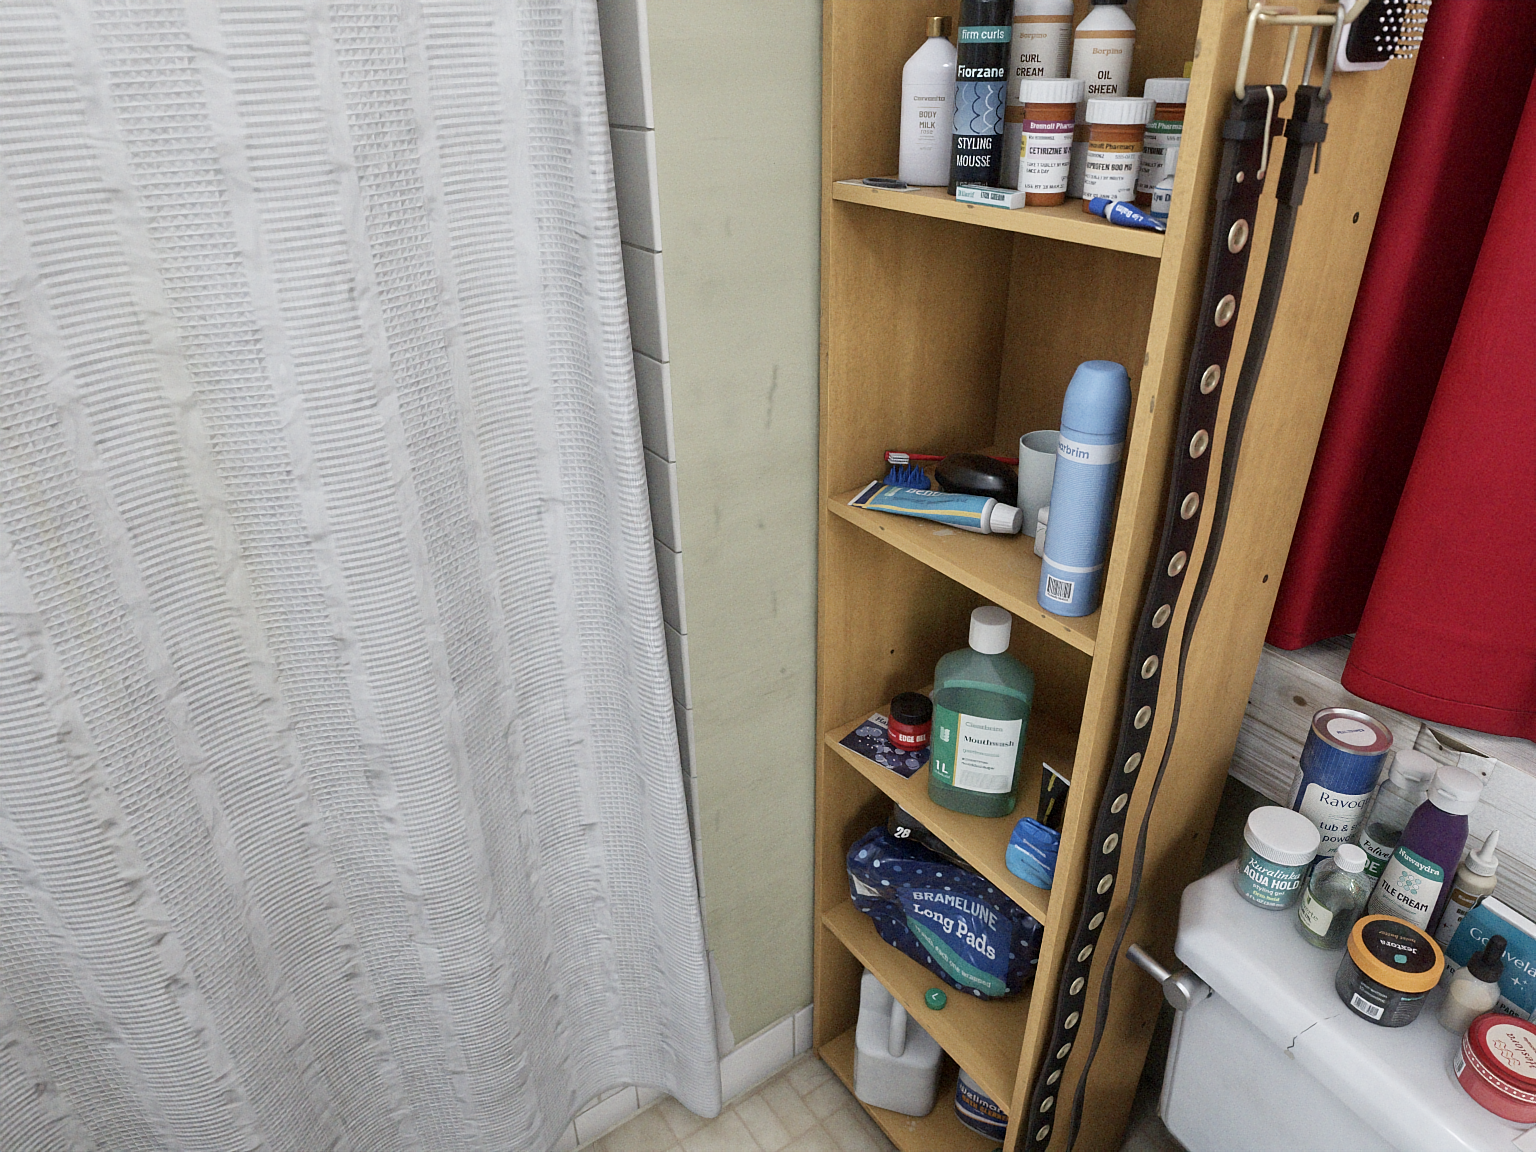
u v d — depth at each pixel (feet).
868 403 3.647
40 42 2.193
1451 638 2.938
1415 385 2.976
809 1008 5.287
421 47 2.642
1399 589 2.988
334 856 3.472
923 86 2.896
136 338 2.549
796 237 3.317
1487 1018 2.635
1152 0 3.001
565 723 3.833
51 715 2.646
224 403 2.693
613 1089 4.956
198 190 2.437
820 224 3.351
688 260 3.120
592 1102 4.901
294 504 2.866
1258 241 2.386
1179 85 2.449
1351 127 2.425
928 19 2.835
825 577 3.890
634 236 3.125
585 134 2.743
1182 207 2.194
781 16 2.966
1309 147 1.995
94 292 2.453
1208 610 3.016
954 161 2.809
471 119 2.805
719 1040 4.961
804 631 4.115
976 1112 4.807
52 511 2.505
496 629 3.486
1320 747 3.084
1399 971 2.685
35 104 2.236
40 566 2.516
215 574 2.894
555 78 2.747
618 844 4.133
